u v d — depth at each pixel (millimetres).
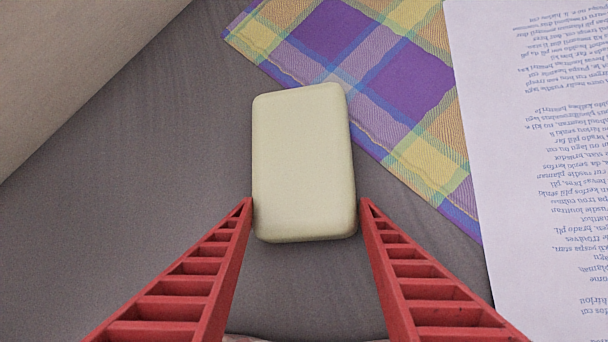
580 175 175
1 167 271
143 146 251
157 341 104
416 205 192
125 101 269
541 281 166
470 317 110
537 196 177
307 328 187
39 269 241
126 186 244
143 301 113
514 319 162
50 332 224
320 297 190
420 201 192
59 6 228
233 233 153
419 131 203
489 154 189
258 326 193
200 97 252
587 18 198
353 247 193
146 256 224
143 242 227
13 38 223
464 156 193
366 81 222
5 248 254
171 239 223
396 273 132
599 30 194
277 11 257
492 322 105
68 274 234
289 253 201
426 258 134
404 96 212
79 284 230
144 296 116
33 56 237
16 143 267
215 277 125
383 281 130
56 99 266
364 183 203
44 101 261
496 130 192
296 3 255
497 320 104
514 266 170
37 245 248
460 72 207
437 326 112
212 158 234
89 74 271
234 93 246
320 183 180
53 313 228
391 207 195
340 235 177
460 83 205
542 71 196
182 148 242
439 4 225
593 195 171
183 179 234
